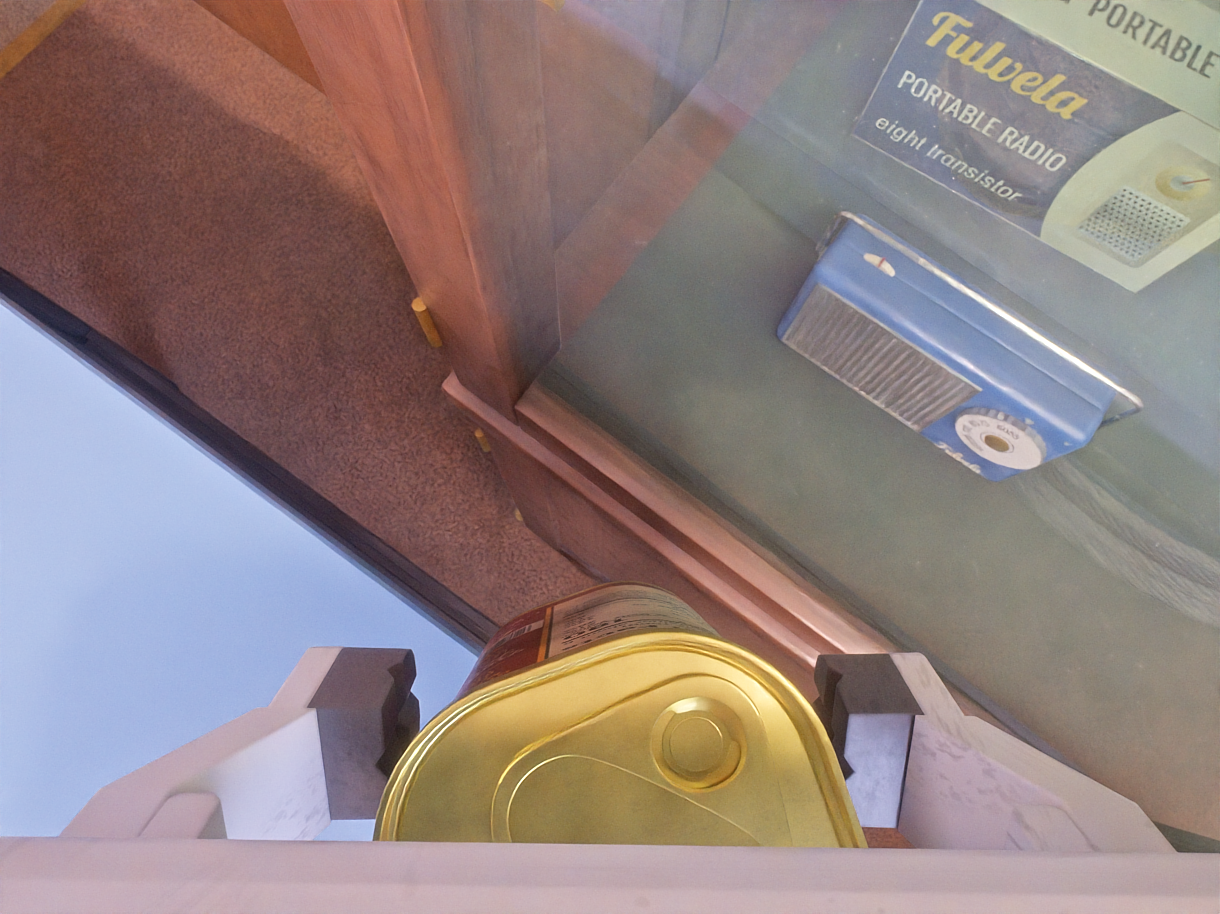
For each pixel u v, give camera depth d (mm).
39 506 276
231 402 1125
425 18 172
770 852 70
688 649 102
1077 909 64
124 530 275
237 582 272
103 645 267
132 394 293
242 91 1228
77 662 266
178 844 71
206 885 65
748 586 419
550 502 680
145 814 83
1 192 1183
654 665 101
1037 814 84
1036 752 94
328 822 108
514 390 411
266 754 97
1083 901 64
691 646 101
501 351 354
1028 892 65
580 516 657
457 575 1082
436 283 320
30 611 269
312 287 1167
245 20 1174
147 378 905
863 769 105
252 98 1226
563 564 1091
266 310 1157
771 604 419
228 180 1196
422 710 265
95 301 1151
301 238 1181
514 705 100
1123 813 84
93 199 1184
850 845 101
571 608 155
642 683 101
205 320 1150
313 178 1201
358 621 271
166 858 69
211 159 1203
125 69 1231
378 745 105
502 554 1091
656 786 101
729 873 67
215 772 91
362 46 187
